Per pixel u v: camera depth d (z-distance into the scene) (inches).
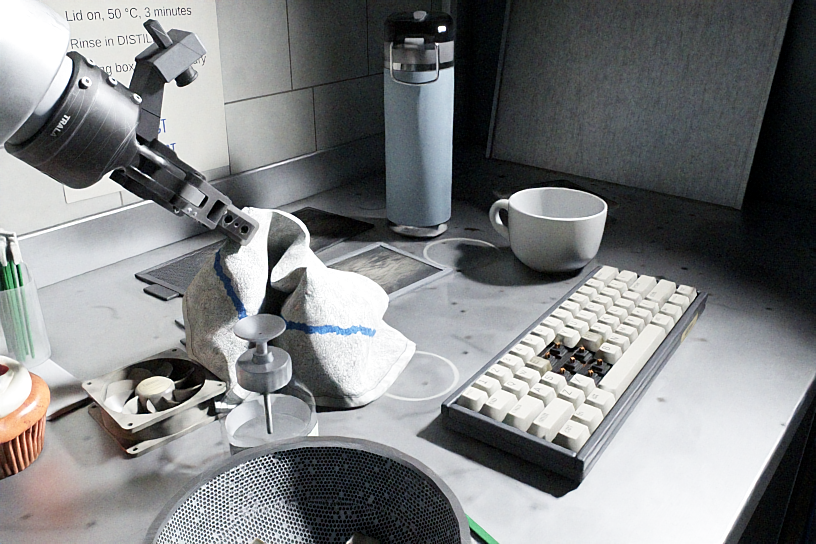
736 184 37.72
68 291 29.01
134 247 32.12
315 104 38.64
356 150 41.81
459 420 20.15
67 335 25.75
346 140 41.27
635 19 39.56
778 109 37.36
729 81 37.08
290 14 35.70
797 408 21.67
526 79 44.38
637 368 21.92
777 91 37.12
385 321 26.65
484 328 26.15
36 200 28.39
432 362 24.04
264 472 16.26
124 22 29.20
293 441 16.46
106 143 16.96
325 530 16.25
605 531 17.12
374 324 22.46
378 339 24.69
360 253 32.24
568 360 22.42
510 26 44.45
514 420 19.46
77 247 30.01
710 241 33.71
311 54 37.47
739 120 37.10
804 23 35.37
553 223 28.51
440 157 32.32
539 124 44.35
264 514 16.19
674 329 24.22
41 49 15.26
